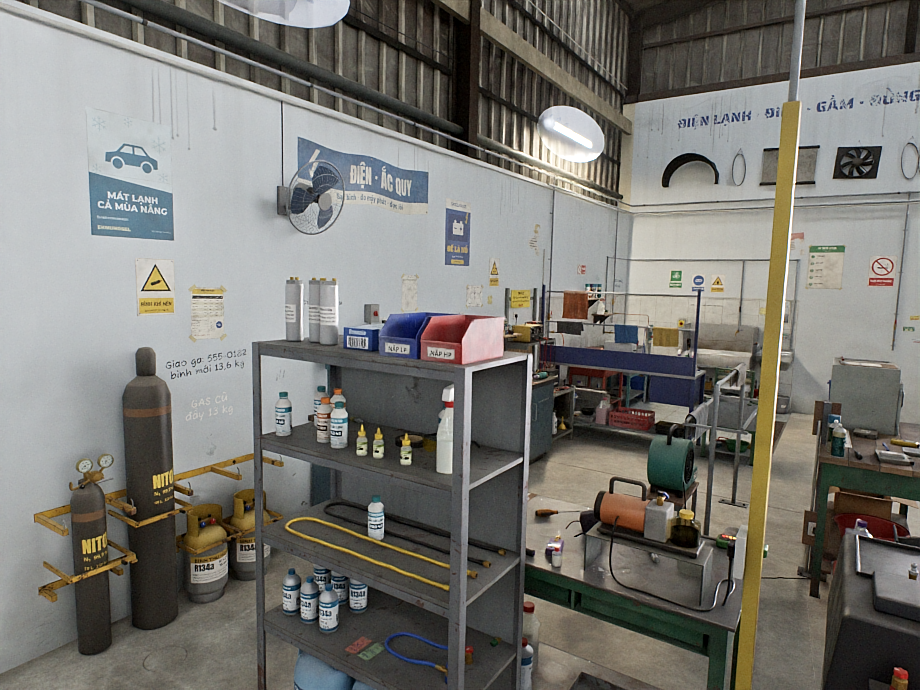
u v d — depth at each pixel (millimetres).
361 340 1842
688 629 1812
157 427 2919
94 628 2786
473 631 2060
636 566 2019
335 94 4010
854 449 3469
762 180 8492
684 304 9259
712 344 9063
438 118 5225
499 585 2003
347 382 2321
